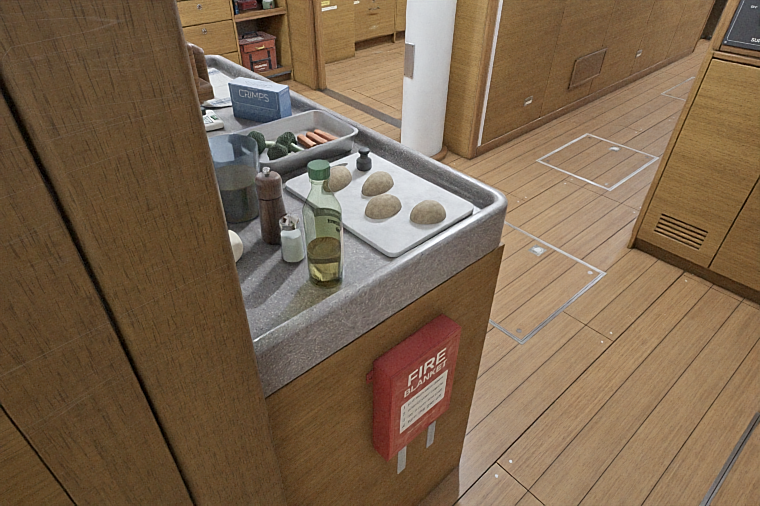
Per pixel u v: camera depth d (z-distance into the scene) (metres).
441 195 0.988
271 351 0.661
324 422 0.845
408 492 1.318
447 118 3.098
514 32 2.807
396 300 0.817
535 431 1.615
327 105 3.795
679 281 2.207
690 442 1.595
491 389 1.741
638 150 3.219
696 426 1.641
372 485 1.124
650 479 1.498
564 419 1.651
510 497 1.448
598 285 2.180
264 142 1.118
